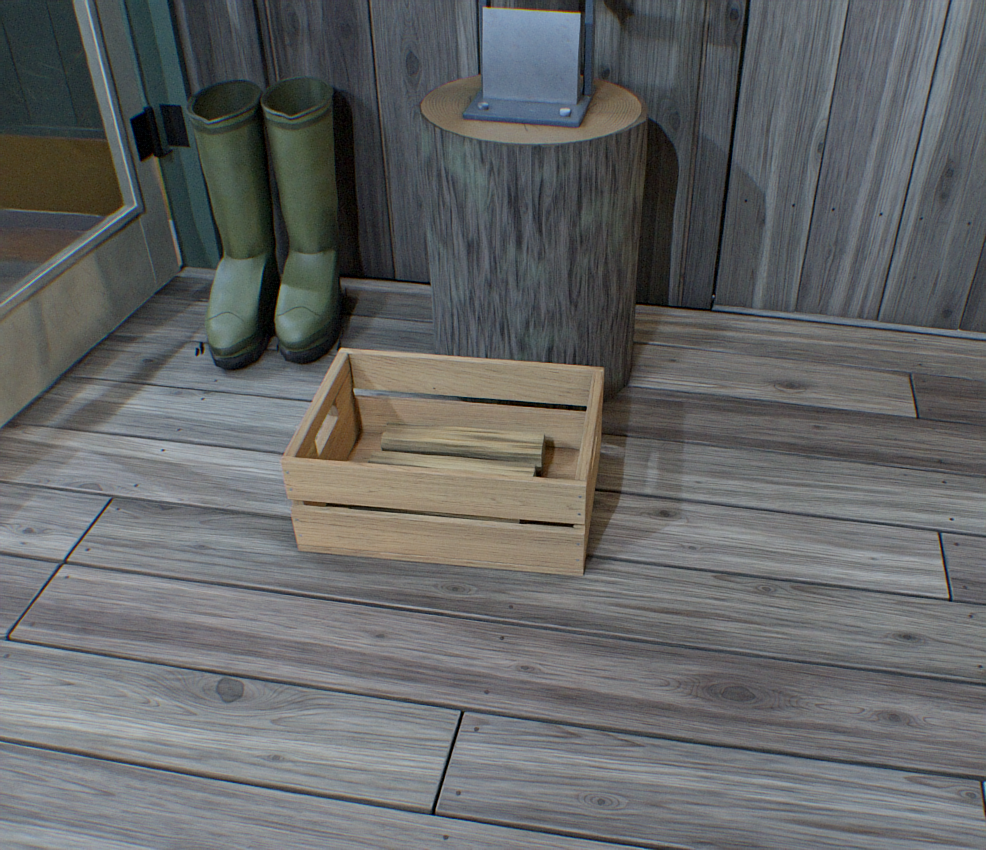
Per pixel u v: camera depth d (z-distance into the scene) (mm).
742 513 1474
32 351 1607
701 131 1712
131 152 1760
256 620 1288
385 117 1778
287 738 1149
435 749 1144
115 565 1357
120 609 1295
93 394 1669
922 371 1787
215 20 1688
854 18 1553
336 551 1383
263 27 1705
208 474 1512
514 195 1381
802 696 1216
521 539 1333
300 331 1709
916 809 1097
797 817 1087
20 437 1573
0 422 1563
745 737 1167
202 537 1405
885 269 1820
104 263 1746
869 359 1812
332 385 1427
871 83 1613
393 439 1479
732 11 1577
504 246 1432
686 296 1922
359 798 1094
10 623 1270
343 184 1879
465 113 1406
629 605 1326
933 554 1416
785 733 1173
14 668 1214
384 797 1094
